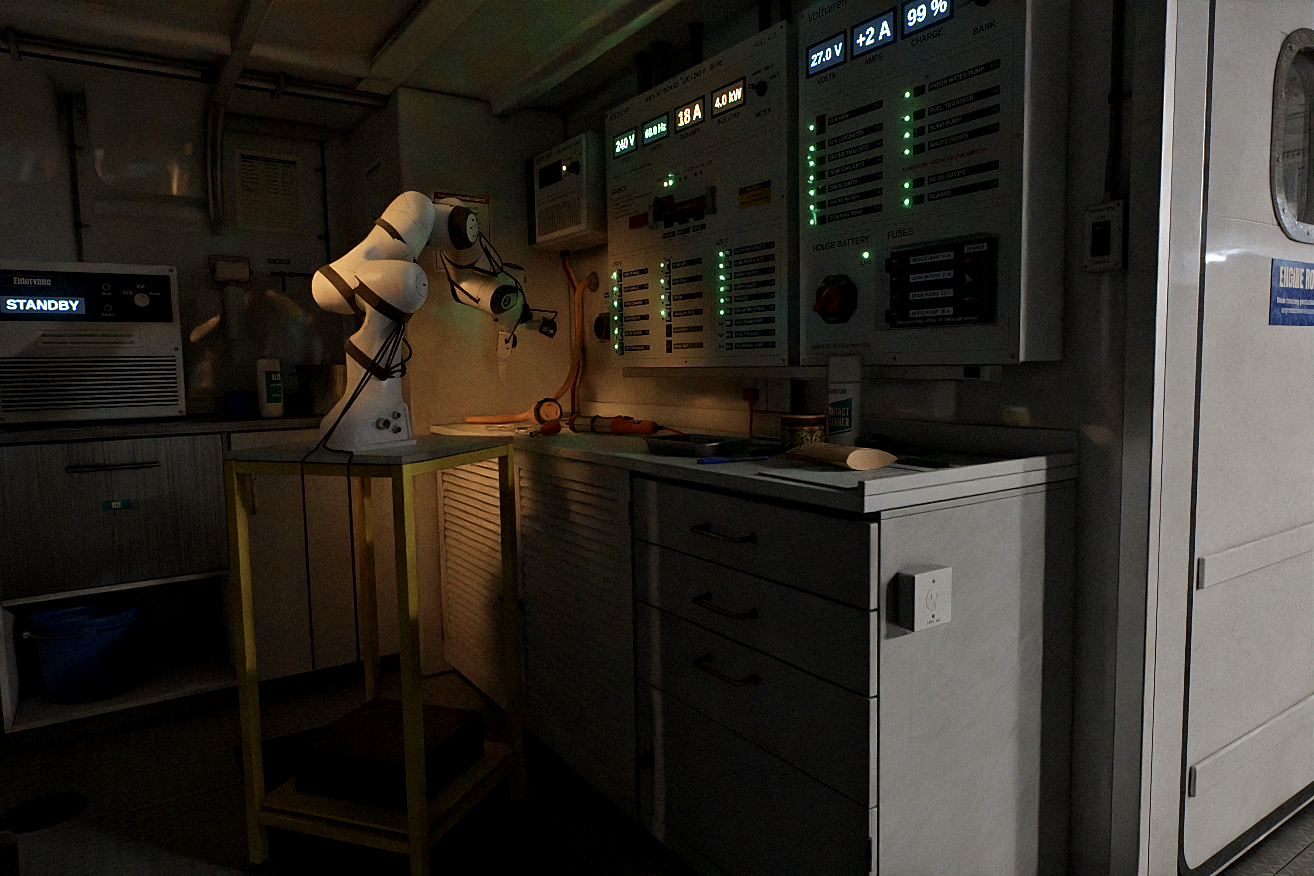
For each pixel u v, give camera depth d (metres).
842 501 1.211
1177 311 1.360
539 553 2.148
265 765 2.212
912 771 1.273
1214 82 1.451
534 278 2.954
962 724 1.336
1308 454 1.787
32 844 1.868
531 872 1.727
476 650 2.575
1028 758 1.448
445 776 1.786
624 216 2.430
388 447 1.699
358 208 3.123
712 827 1.571
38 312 2.324
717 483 1.459
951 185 1.500
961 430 1.662
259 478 2.549
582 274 2.953
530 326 2.520
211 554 2.489
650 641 1.706
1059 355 1.484
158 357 2.492
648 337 2.365
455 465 1.698
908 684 1.255
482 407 2.875
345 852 1.810
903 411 1.801
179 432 2.416
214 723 2.489
